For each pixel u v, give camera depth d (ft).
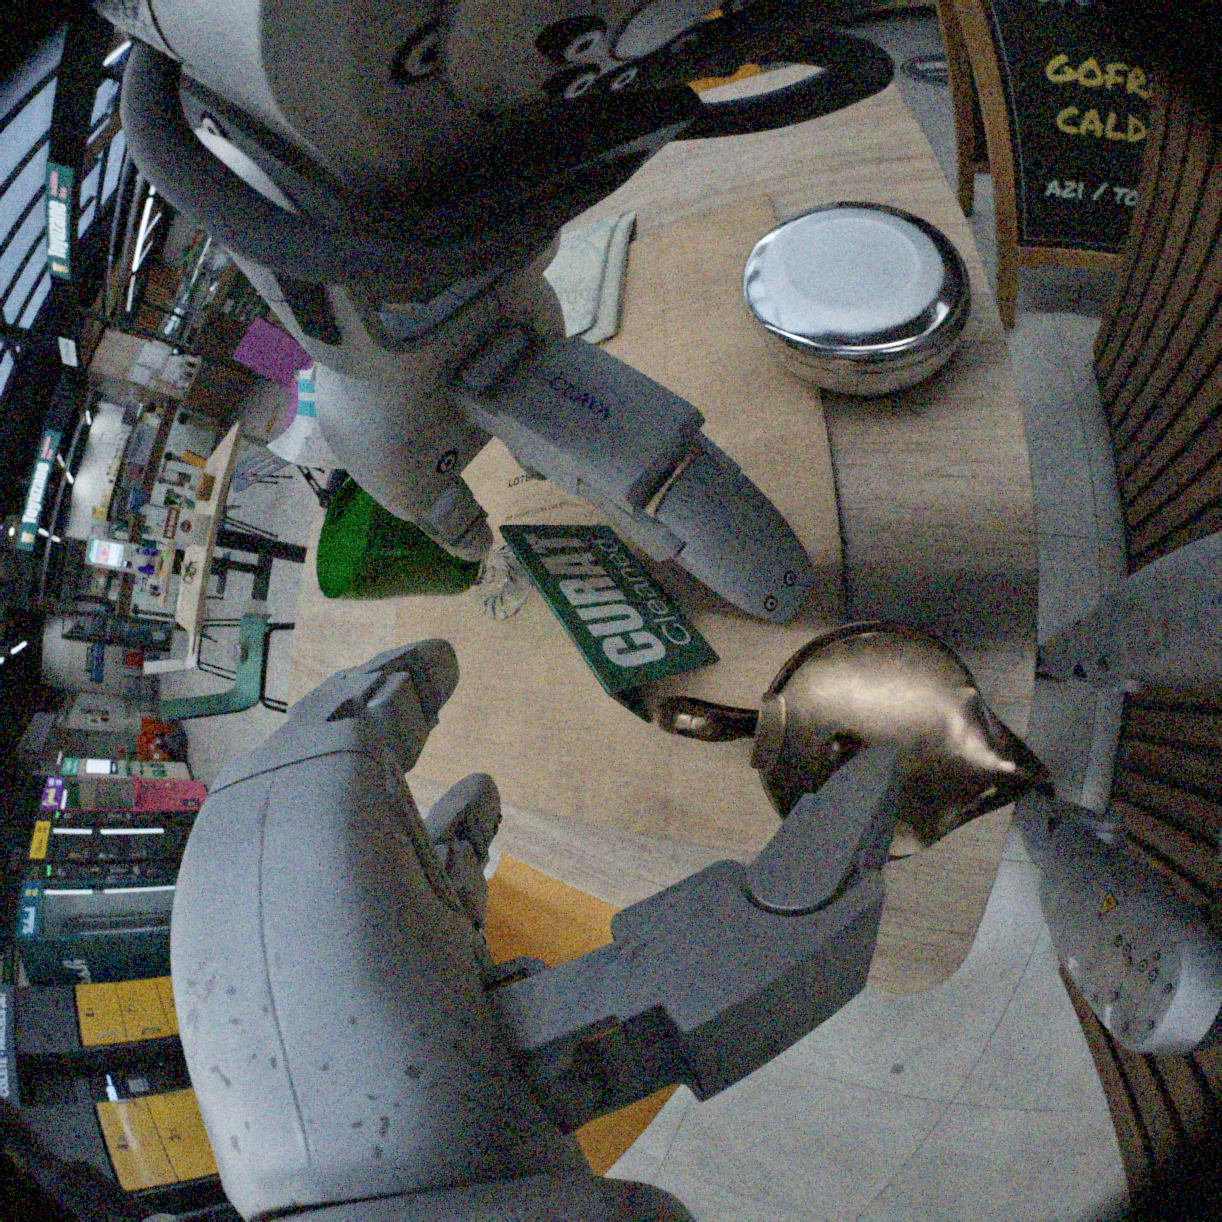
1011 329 2.132
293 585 8.139
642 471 0.296
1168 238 0.541
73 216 3.905
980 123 1.280
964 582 0.537
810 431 0.677
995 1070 1.498
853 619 0.627
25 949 2.866
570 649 0.897
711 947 0.171
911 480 0.591
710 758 0.712
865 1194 1.565
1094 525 1.834
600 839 0.820
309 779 0.192
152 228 11.457
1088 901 0.607
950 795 0.384
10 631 16.311
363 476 0.404
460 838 0.505
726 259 0.797
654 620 0.720
